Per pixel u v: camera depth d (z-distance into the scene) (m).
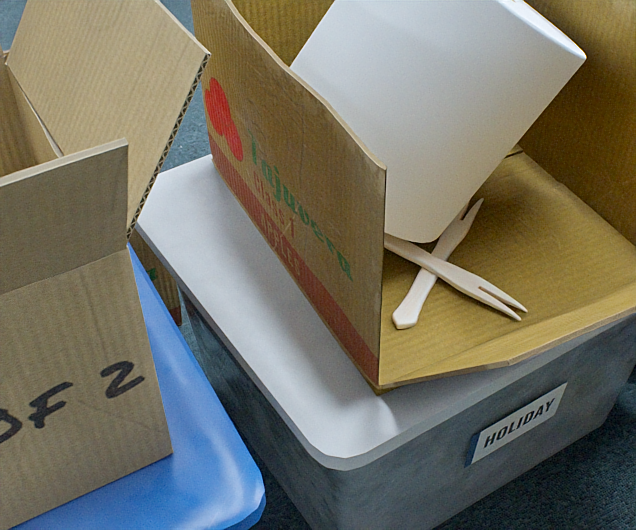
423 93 0.710
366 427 0.718
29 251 0.495
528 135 0.951
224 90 0.835
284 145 0.725
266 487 1.037
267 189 0.815
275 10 0.900
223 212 0.920
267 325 0.806
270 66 0.700
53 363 0.586
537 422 0.937
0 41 1.796
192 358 0.778
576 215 0.884
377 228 0.622
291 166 0.725
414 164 0.737
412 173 0.741
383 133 0.727
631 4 0.761
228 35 0.769
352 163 0.624
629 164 0.825
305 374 0.764
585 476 1.034
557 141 0.910
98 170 0.448
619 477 1.032
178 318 1.212
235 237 0.893
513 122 0.743
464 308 0.799
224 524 0.662
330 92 0.740
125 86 0.580
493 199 0.912
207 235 0.896
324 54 0.751
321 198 0.702
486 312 0.794
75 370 0.599
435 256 0.828
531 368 0.777
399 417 0.724
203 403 0.740
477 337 0.773
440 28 0.692
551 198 0.904
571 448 1.062
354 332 0.738
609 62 0.808
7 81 0.745
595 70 0.828
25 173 0.422
